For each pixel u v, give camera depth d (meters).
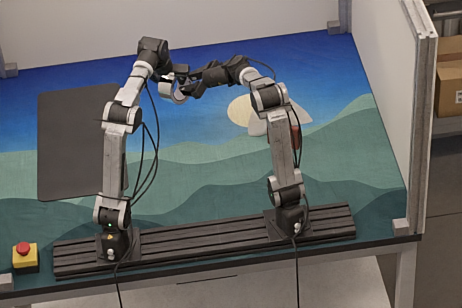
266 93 3.023
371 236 3.243
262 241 3.203
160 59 3.215
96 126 3.678
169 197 3.418
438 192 4.583
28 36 3.851
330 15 3.953
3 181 3.521
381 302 3.881
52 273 3.222
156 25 3.888
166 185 3.457
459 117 4.610
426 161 3.047
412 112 2.964
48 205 3.428
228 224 3.261
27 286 3.192
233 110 3.697
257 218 3.278
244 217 3.278
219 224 3.273
